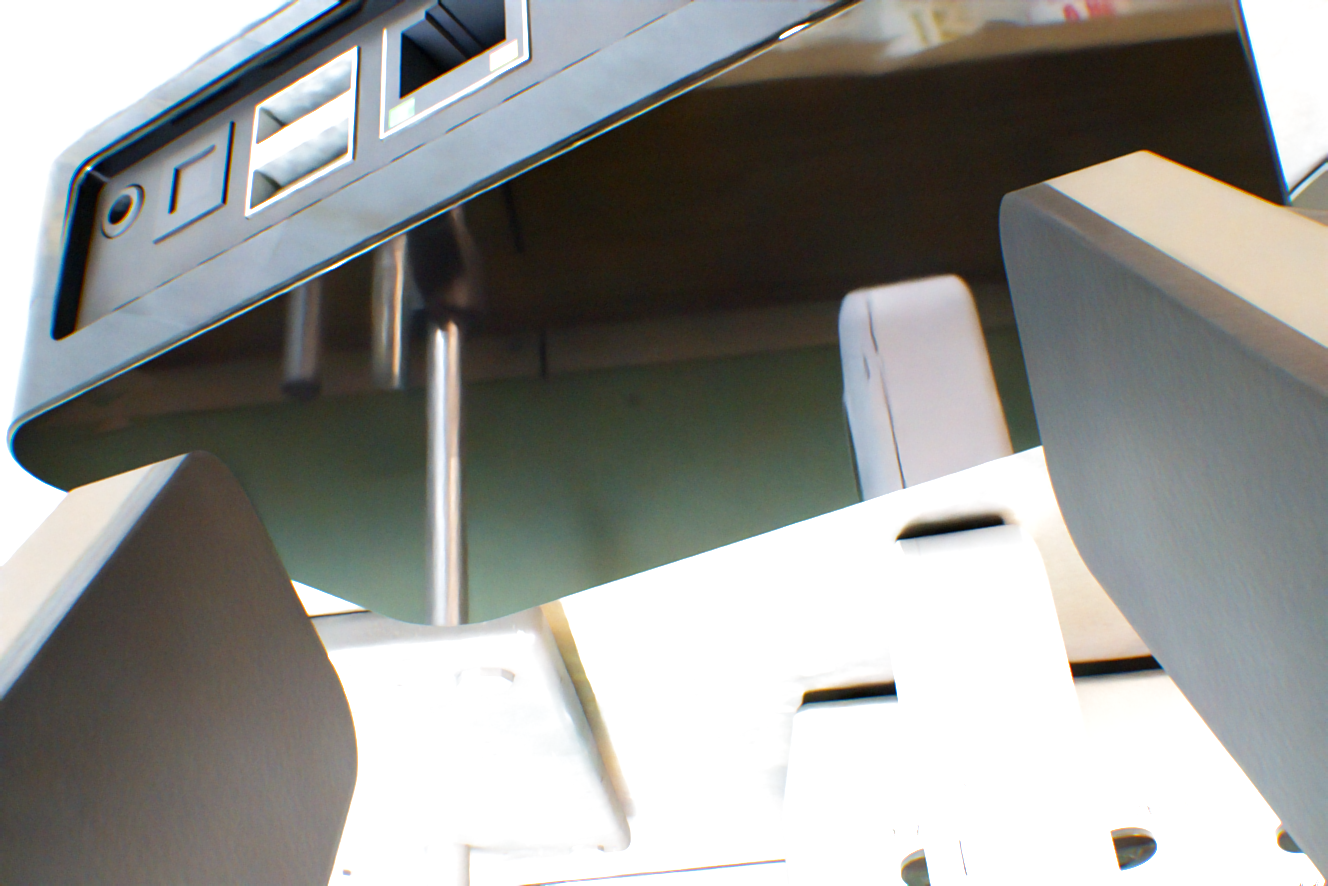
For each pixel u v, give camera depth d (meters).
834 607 0.283
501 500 0.143
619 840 0.434
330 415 0.124
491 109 0.099
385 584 0.162
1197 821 0.332
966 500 0.239
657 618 0.280
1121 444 0.055
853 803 0.319
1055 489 0.071
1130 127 0.096
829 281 0.111
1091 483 0.063
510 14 0.106
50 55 0.126
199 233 0.119
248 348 0.112
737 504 0.149
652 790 0.423
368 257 0.102
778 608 0.281
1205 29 0.088
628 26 0.097
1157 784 0.320
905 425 0.135
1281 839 0.335
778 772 0.415
